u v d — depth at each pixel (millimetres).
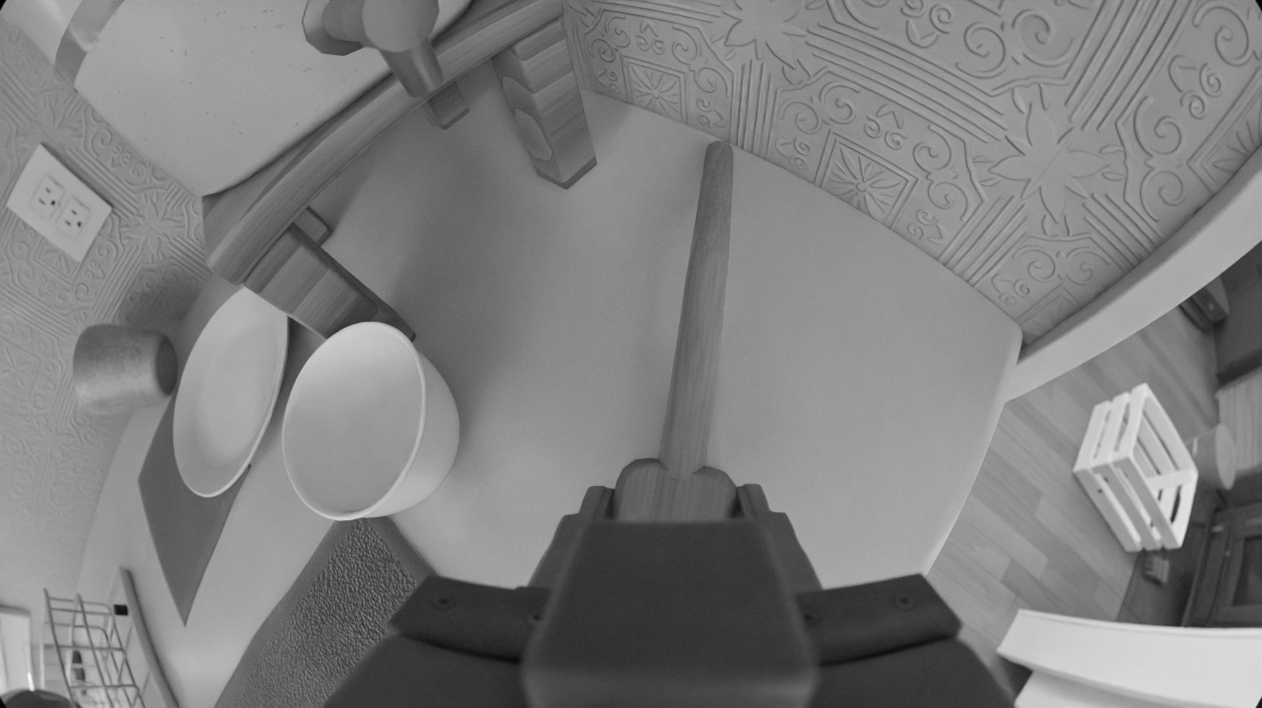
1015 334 180
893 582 65
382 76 120
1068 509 794
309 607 162
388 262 254
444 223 260
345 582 167
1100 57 58
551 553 109
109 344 173
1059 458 865
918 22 111
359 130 125
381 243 263
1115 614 576
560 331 215
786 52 172
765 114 218
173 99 65
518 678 50
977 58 104
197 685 136
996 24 85
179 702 125
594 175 258
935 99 135
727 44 191
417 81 89
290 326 248
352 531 178
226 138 90
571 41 263
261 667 144
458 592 72
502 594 73
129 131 65
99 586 168
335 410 175
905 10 110
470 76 349
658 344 206
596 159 257
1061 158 103
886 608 59
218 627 160
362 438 188
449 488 189
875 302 200
